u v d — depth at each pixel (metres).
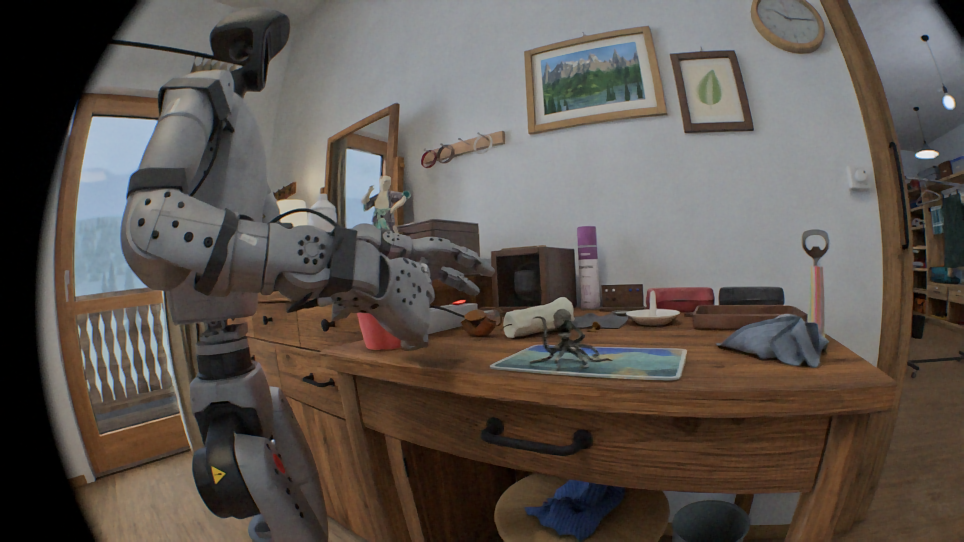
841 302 0.745
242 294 0.342
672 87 0.877
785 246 0.806
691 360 0.403
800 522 0.291
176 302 0.280
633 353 0.448
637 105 0.921
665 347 0.480
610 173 0.990
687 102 0.852
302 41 1.683
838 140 0.688
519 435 0.423
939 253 3.025
